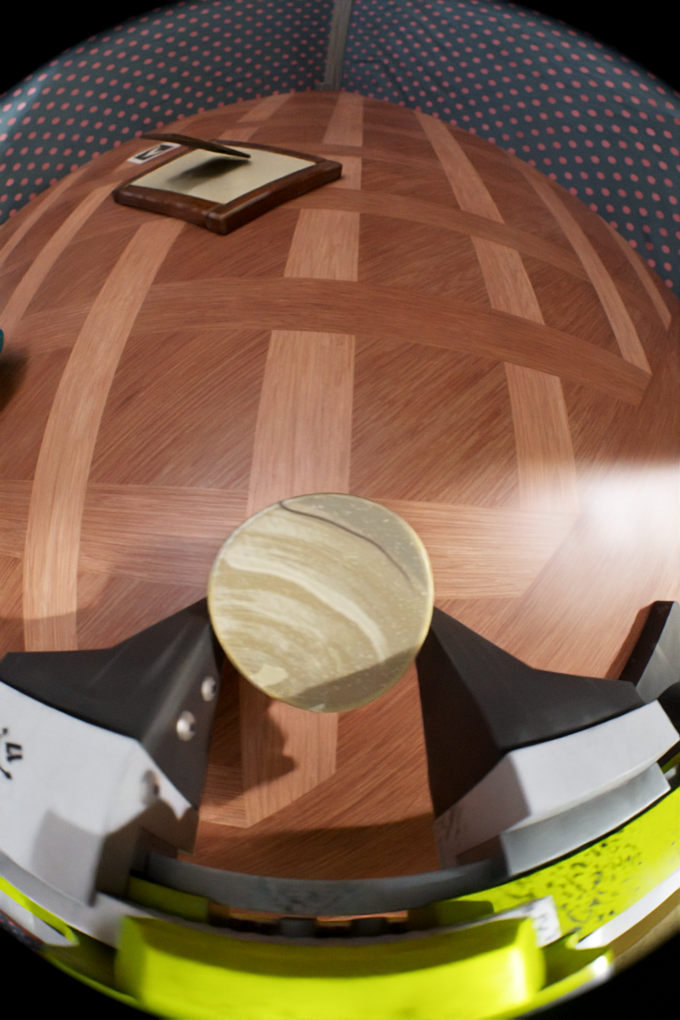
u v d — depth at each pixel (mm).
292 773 105
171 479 119
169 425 122
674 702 95
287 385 129
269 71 162
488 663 61
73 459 116
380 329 138
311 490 124
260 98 213
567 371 148
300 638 70
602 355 155
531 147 192
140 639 58
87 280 131
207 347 129
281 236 145
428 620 74
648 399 155
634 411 151
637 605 130
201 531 117
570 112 104
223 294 135
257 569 72
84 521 113
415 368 136
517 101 134
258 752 105
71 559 109
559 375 146
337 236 148
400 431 131
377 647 72
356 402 131
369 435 129
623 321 167
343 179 162
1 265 130
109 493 116
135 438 120
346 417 129
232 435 124
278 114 193
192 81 128
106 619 108
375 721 112
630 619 129
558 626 124
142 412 122
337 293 140
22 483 111
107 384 122
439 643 71
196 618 71
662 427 153
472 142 212
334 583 73
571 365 149
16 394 117
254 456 124
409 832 103
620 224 198
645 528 138
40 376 120
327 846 99
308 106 205
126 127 151
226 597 70
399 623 73
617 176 144
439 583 123
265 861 94
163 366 126
